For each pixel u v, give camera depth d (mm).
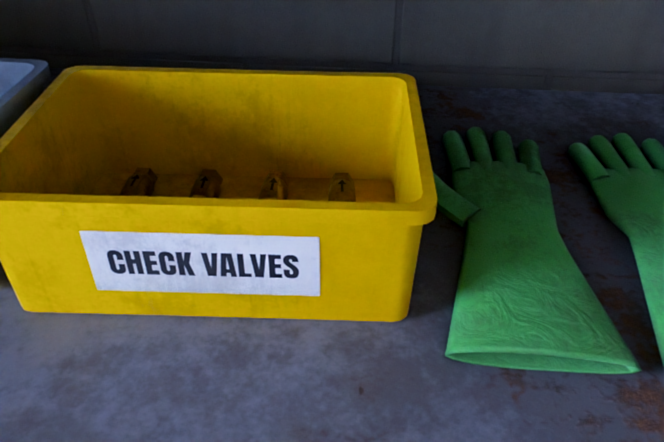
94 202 400
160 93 575
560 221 572
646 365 439
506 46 814
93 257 435
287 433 392
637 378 430
